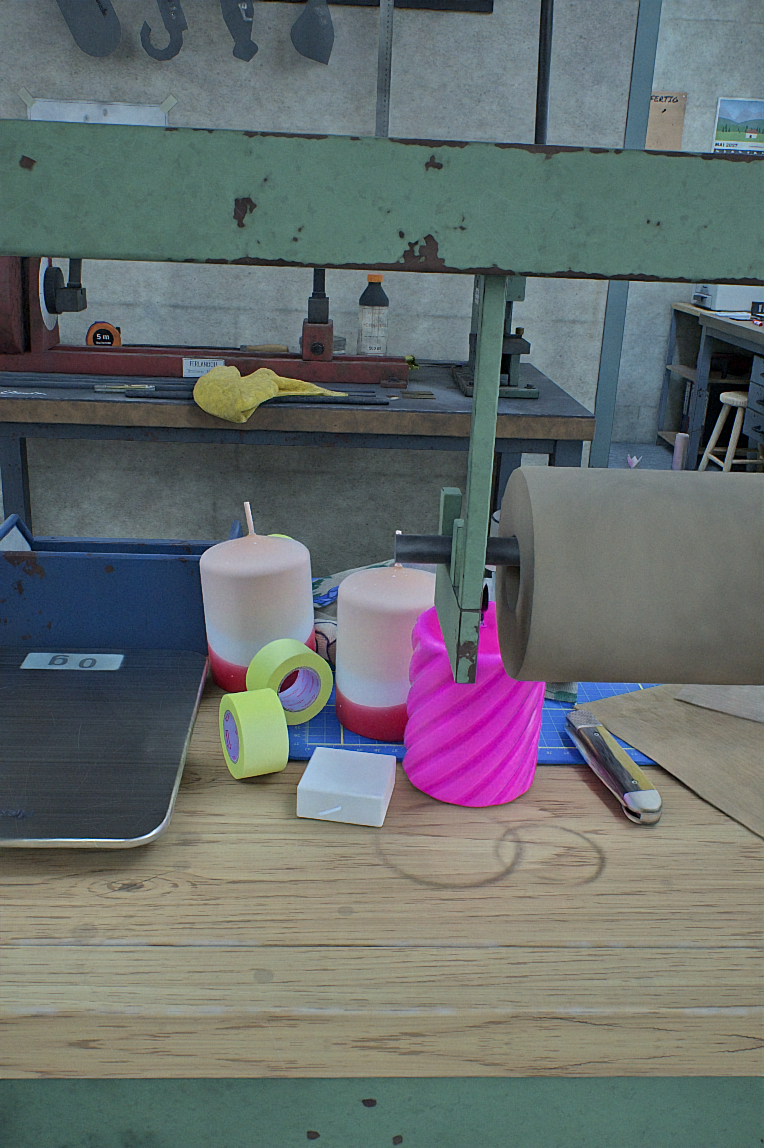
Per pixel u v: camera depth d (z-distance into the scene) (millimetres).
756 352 4440
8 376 1966
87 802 519
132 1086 433
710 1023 428
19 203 327
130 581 712
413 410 1850
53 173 324
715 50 5212
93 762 555
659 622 407
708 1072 437
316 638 709
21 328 2020
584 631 407
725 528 409
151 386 1897
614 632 408
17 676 648
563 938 465
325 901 482
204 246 333
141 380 1976
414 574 616
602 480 423
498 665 528
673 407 5797
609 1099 447
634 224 337
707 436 5410
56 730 586
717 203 336
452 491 455
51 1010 412
